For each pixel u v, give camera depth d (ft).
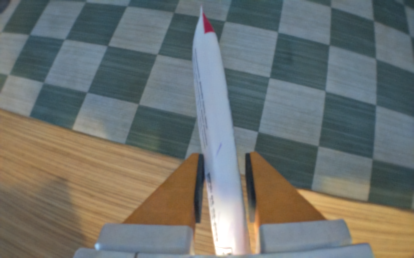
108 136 3.976
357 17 4.430
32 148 0.789
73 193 0.740
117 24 4.609
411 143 3.660
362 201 0.689
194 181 0.405
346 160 3.666
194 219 0.381
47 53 4.527
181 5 4.655
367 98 3.937
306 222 0.309
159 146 3.888
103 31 4.581
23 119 0.822
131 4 4.736
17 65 4.505
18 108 4.222
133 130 3.983
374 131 3.767
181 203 0.366
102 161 0.765
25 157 0.781
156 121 4.007
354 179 3.573
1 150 0.793
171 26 4.520
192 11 4.598
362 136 3.757
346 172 3.613
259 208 0.349
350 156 3.679
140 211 0.355
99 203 0.728
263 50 4.282
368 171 3.591
